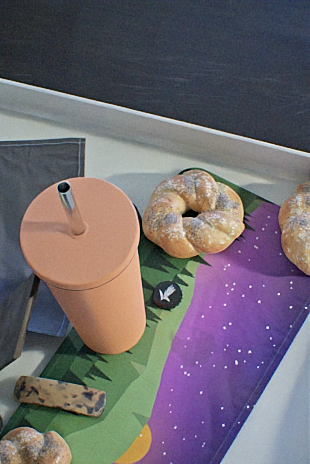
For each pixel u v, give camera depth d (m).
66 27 2.103
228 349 0.879
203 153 0.978
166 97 1.990
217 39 2.046
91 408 0.859
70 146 0.996
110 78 2.027
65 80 2.037
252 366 0.869
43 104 1.009
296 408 0.850
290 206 0.910
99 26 2.095
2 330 0.809
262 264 0.914
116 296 0.772
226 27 2.058
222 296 0.903
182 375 0.872
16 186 0.983
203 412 0.854
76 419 0.863
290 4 2.071
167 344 0.887
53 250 0.736
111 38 2.076
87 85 2.025
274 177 0.959
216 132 0.943
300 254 0.888
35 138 1.009
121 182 0.974
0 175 0.992
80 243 0.737
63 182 0.691
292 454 0.831
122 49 2.059
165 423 0.853
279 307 0.892
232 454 0.837
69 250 0.735
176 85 2.002
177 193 0.928
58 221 0.747
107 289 0.751
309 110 1.941
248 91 1.977
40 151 1.000
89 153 0.994
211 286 0.909
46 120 1.018
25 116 1.024
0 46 2.098
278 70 1.994
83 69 2.045
